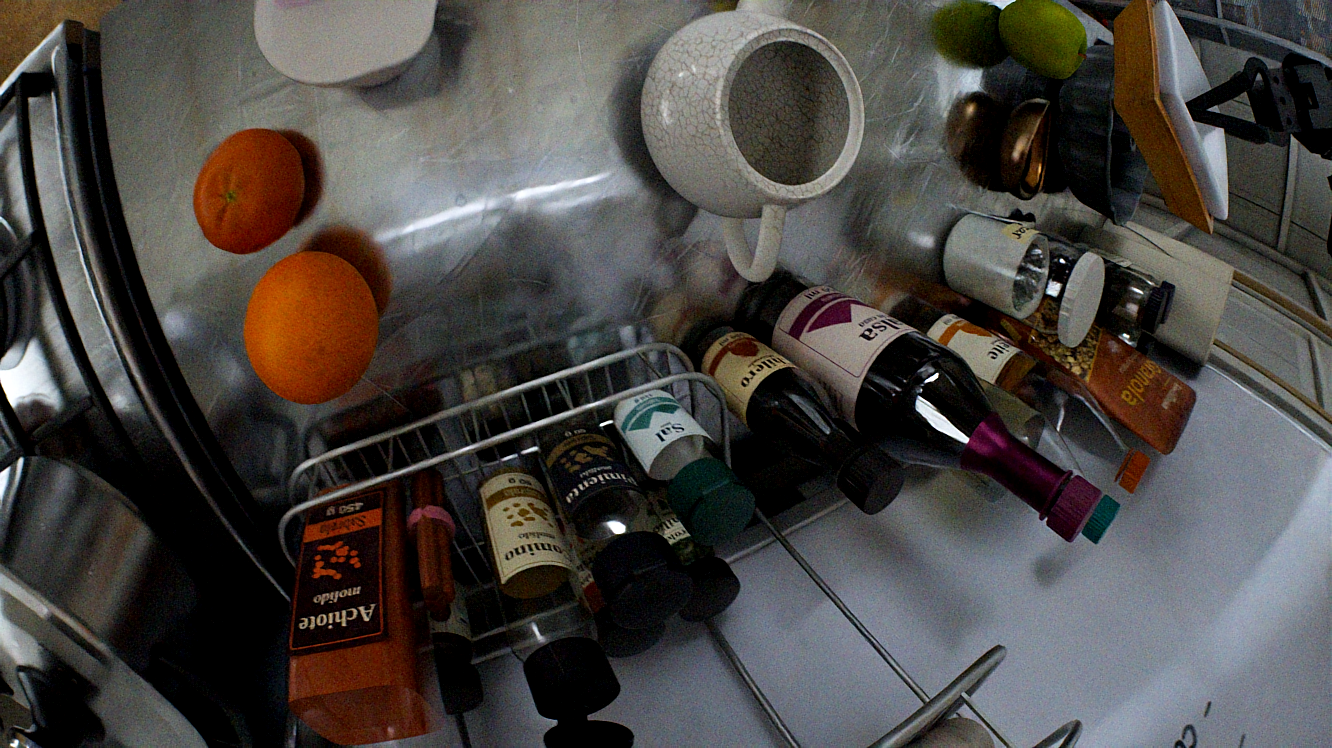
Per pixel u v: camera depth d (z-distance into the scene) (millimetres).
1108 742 165
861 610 316
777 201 245
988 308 526
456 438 312
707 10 253
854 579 340
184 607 170
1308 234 778
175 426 199
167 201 161
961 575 320
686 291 339
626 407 305
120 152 128
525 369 313
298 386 183
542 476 355
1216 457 321
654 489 343
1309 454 241
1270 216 1001
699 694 280
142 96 123
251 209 160
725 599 289
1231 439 331
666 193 301
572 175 272
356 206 224
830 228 368
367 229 232
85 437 156
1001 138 393
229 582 227
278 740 184
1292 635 118
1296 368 476
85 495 124
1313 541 161
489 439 245
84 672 74
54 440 137
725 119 215
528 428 251
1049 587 286
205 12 124
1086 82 365
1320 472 210
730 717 263
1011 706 220
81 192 111
